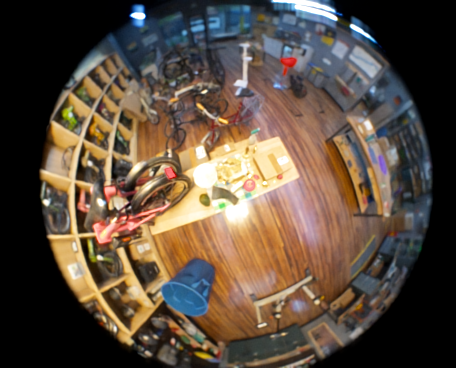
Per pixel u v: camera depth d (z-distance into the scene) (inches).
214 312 52.45
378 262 39.19
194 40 120.19
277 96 86.97
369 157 39.59
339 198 68.58
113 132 49.05
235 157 31.54
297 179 71.84
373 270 39.82
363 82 36.38
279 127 79.54
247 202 69.56
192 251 63.75
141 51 80.47
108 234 11.70
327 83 82.43
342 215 65.91
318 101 88.06
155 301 34.55
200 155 38.25
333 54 43.54
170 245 64.22
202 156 38.17
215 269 61.36
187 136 78.90
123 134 66.78
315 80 86.99
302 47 62.92
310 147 76.43
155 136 80.26
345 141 65.74
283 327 44.85
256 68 98.85
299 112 83.28
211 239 65.44
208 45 129.91
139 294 29.20
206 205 27.53
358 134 42.43
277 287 57.39
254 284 58.66
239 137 77.83
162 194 21.74
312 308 48.66
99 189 7.17
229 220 67.65
